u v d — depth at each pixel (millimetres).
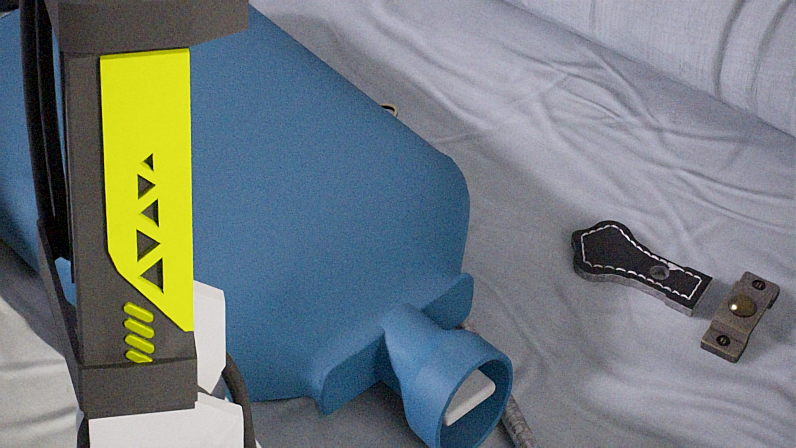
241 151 1116
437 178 1121
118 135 698
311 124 1136
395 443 1061
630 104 1245
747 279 1144
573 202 1186
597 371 1100
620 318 1127
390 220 1092
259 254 1065
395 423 1070
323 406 1043
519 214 1177
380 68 1257
